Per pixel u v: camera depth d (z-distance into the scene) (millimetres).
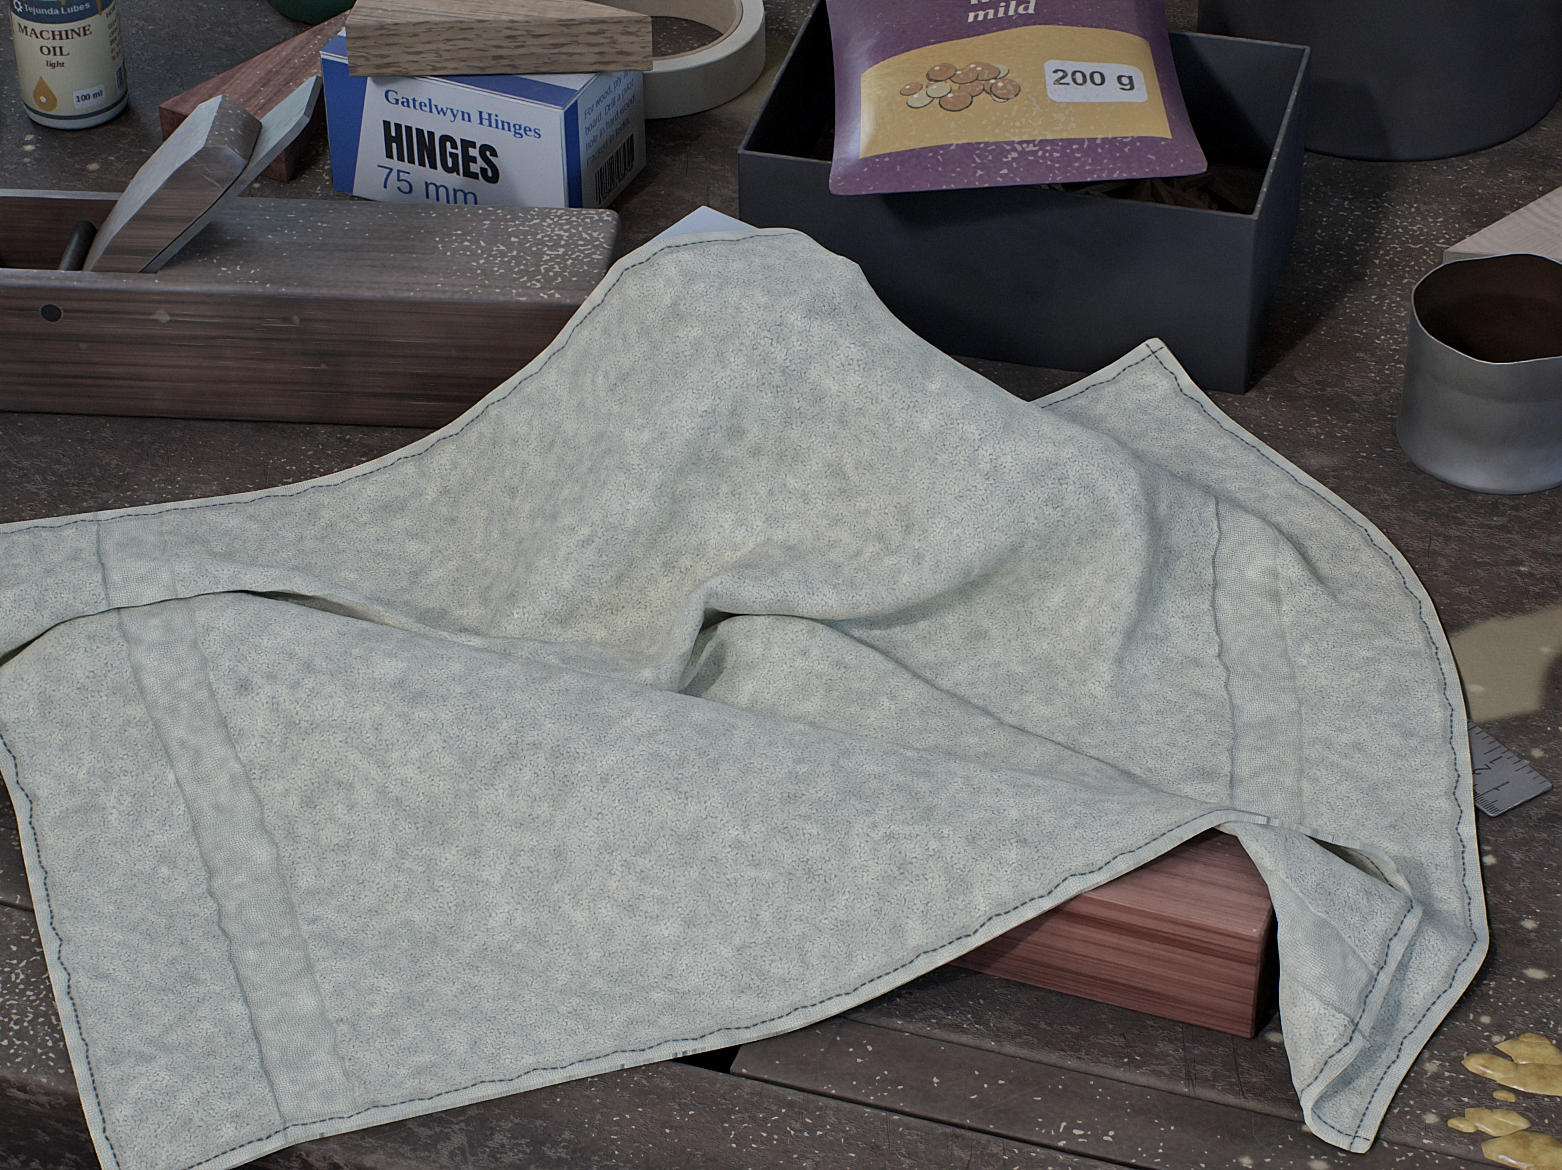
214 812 1330
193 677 1334
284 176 1661
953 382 1391
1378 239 1620
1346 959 1241
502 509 1447
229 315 1498
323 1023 1266
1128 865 1248
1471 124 1663
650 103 1695
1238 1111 1234
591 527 1402
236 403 1523
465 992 1276
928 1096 1241
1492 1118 1227
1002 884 1251
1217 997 1252
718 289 1397
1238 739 1370
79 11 1665
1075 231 1510
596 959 1285
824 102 1654
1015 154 1477
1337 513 1471
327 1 1755
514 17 1585
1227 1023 1257
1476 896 1306
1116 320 1529
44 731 1348
